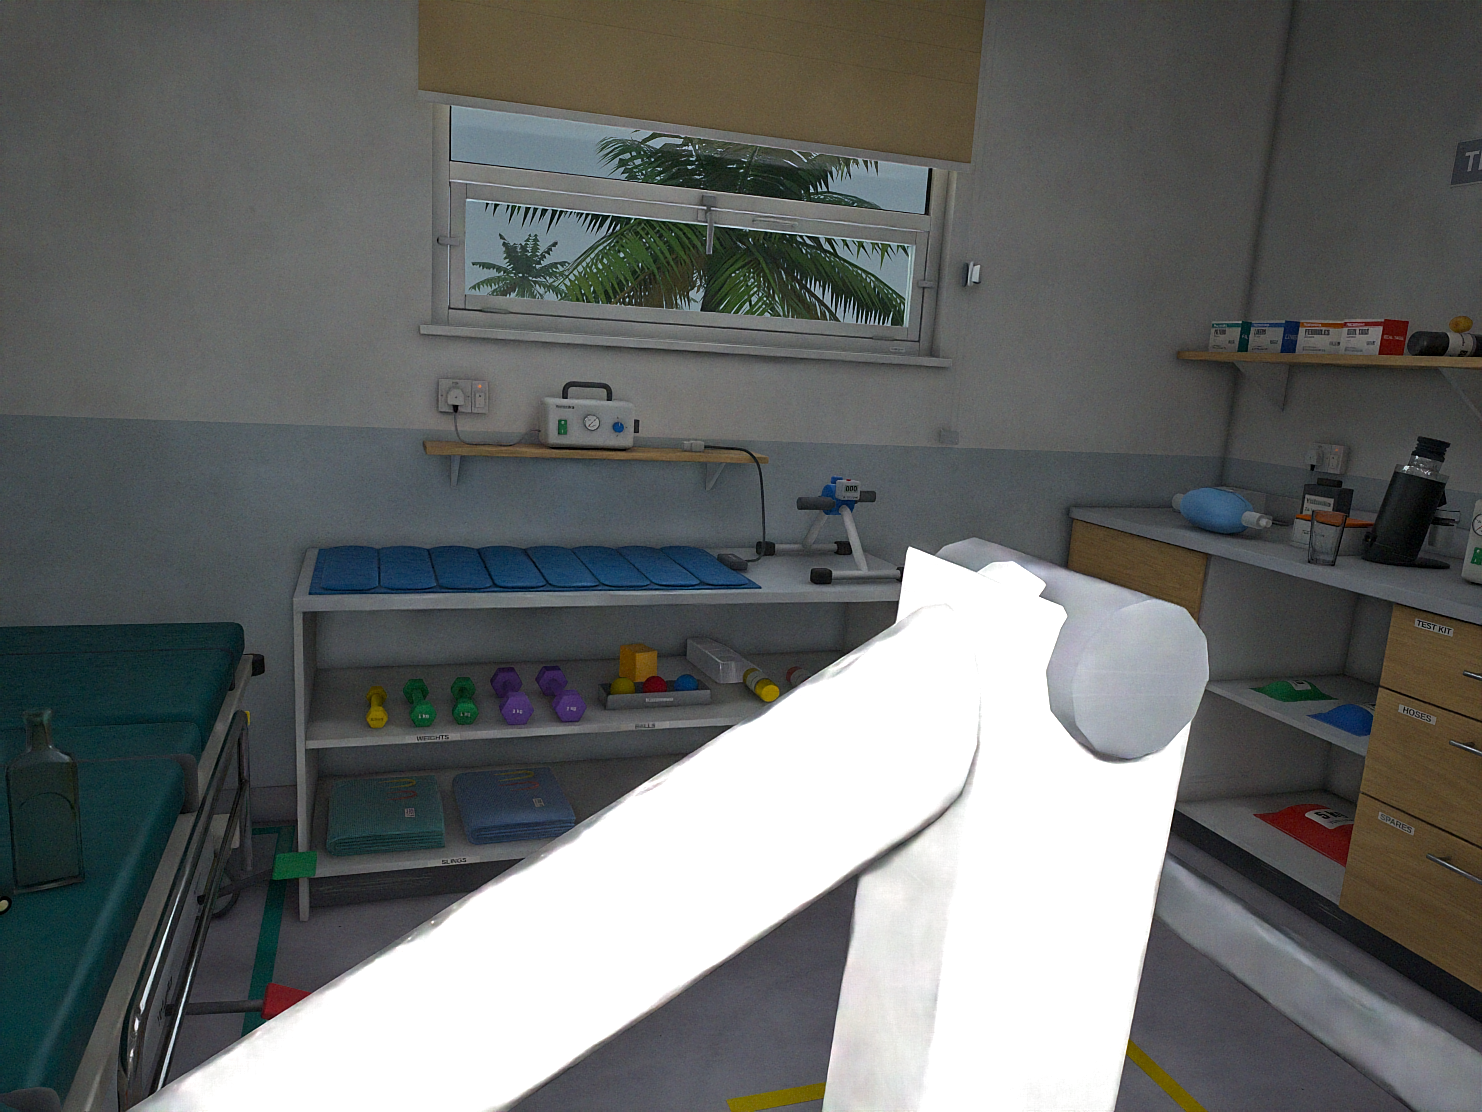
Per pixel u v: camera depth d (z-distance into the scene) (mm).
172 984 1838
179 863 1535
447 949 243
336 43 2583
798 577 2797
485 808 2652
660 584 2561
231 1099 231
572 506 2997
